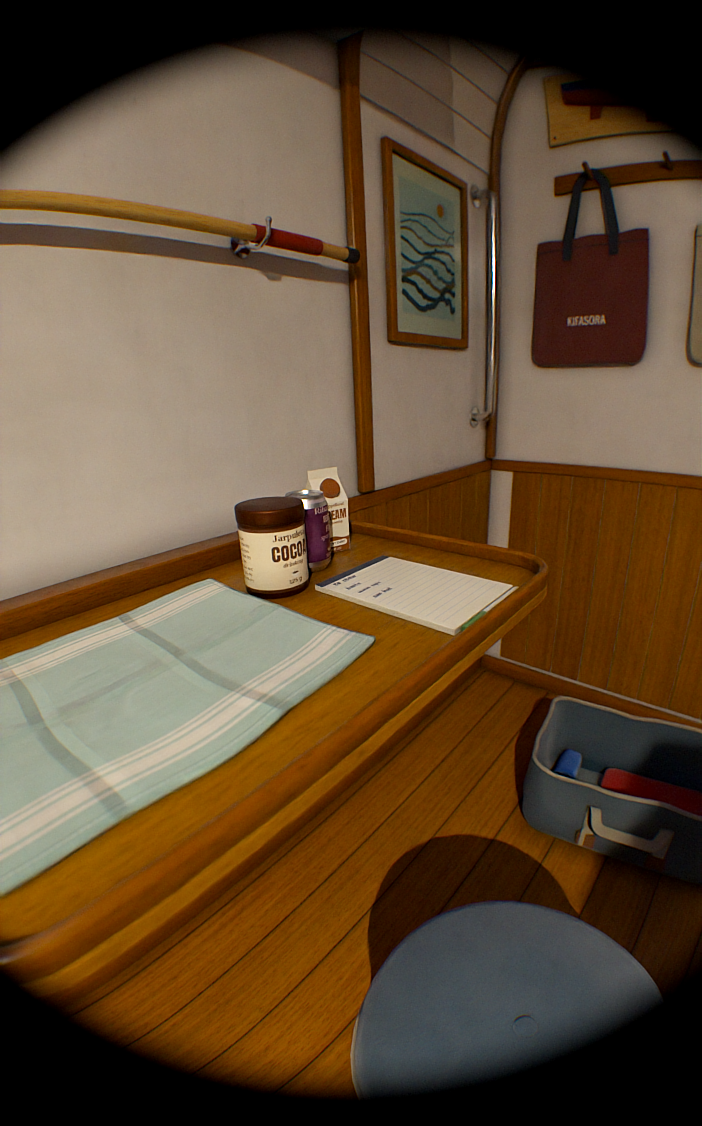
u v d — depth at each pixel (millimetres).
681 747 1087
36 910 220
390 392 1057
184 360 683
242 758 337
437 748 1353
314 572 689
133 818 285
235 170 668
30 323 521
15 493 550
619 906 858
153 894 226
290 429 862
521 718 1457
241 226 640
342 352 922
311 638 492
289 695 397
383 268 960
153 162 575
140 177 569
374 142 864
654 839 860
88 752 337
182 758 330
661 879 899
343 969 791
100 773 317
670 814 855
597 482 1297
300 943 842
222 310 711
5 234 472
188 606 583
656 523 1223
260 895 942
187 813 289
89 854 258
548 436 1355
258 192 707
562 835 1011
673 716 1316
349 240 863
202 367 707
